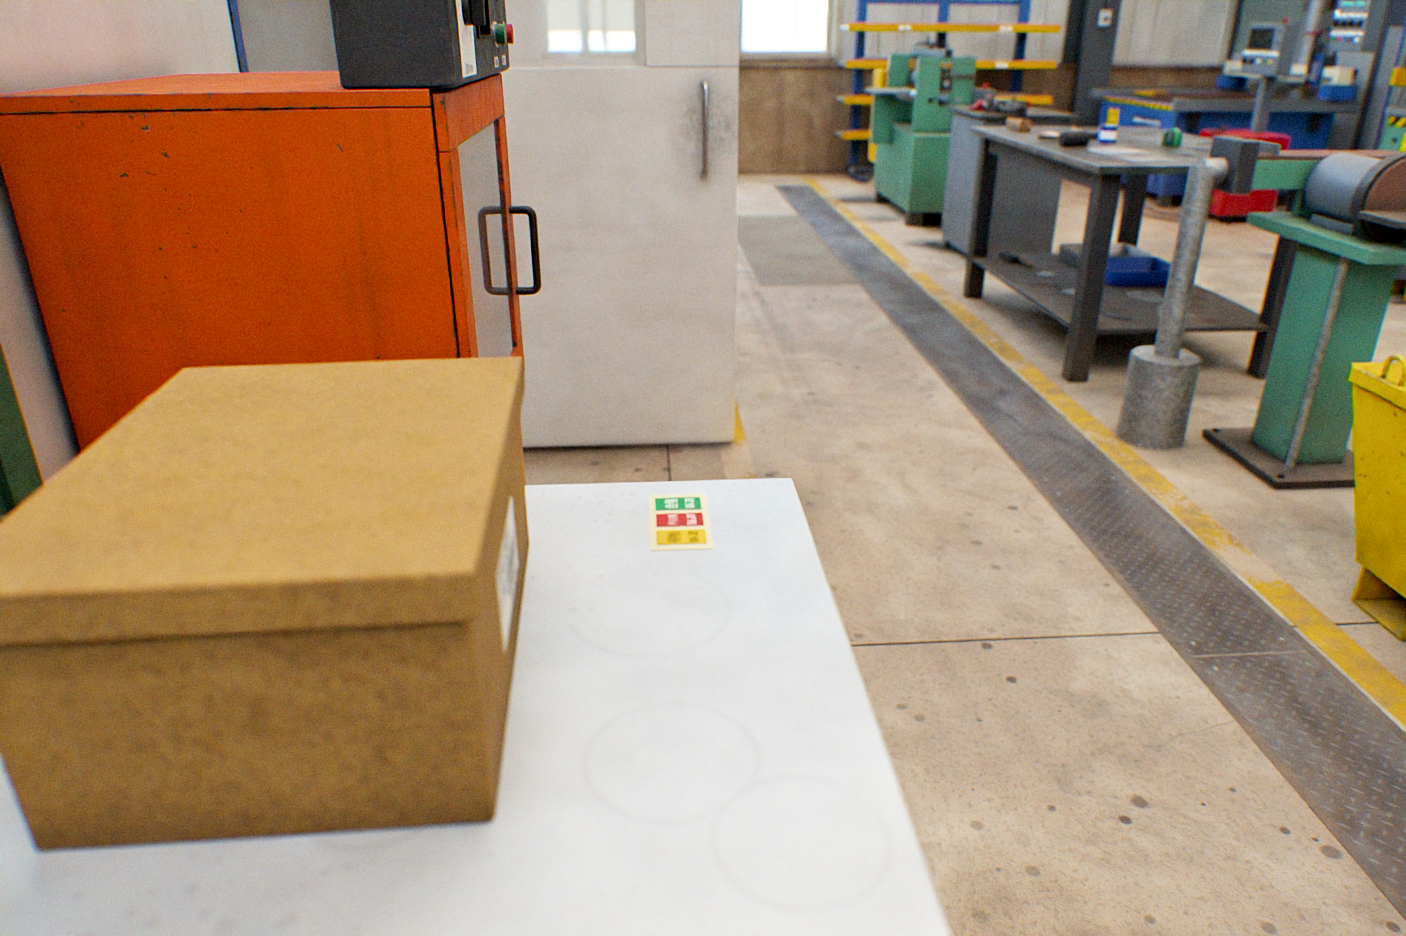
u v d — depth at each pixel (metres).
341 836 0.557
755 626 0.754
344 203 1.147
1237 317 3.989
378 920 0.504
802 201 7.937
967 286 5.099
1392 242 2.722
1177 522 2.804
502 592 0.650
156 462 0.610
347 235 1.163
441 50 1.086
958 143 5.895
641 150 2.887
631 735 0.638
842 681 0.690
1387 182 2.649
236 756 0.528
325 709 0.521
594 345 3.128
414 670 0.517
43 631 0.478
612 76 2.796
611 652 0.722
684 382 3.200
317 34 2.807
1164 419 3.244
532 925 0.502
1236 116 7.458
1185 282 3.121
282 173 1.128
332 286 1.187
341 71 1.088
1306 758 1.892
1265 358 3.925
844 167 9.179
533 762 0.614
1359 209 2.692
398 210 1.155
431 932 0.497
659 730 0.642
